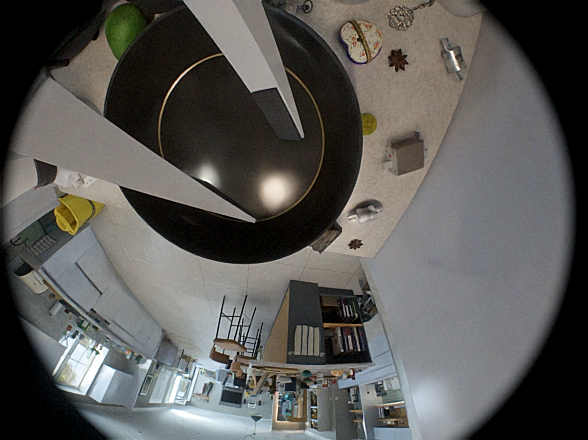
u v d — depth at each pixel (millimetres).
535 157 82
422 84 175
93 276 1638
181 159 249
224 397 7013
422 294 213
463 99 170
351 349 1326
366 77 181
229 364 4795
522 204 98
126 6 87
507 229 113
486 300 118
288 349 1235
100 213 1482
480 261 139
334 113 186
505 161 118
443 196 212
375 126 212
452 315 154
